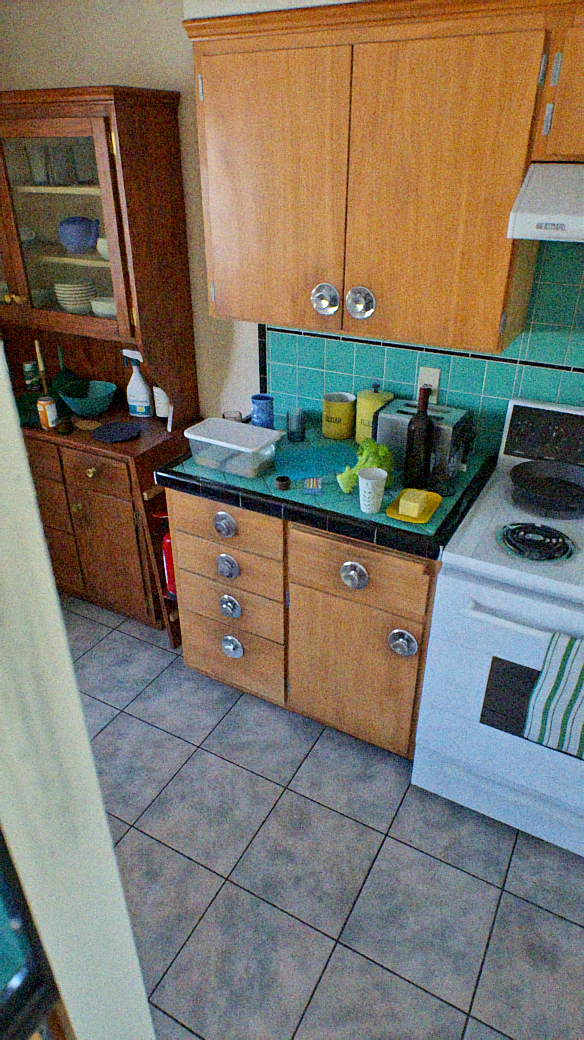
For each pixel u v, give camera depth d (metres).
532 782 1.792
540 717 1.598
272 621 2.103
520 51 1.385
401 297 1.739
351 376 2.248
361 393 2.165
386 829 1.974
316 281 1.836
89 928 0.829
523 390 1.988
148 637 2.752
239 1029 1.527
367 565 1.814
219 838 1.949
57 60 2.269
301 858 1.894
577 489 1.879
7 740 0.621
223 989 1.599
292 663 2.146
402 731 2.037
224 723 2.339
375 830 1.973
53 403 2.490
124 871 1.861
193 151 2.174
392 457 1.999
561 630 1.541
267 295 1.930
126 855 1.903
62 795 0.715
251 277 1.929
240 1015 1.551
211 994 1.590
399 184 1.618
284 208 1.787
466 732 1.828
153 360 2.327
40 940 0.744
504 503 1.856
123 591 2.724
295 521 1.847
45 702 0.655
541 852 1.909
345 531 1.774
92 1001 0.879
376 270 1.740
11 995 0.772
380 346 2.150
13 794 0.647
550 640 1.491
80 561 2.797
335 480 1.980
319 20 1.545
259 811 2.029
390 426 1.956
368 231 1.705
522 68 1.396
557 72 1.372
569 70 1.359
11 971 0.800
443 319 1.711
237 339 2.417
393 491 1.916
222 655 2.307
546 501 1.756
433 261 1.659
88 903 0.813
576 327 1.841
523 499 1.981
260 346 2.368
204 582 2.181
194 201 2.253
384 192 1.643
